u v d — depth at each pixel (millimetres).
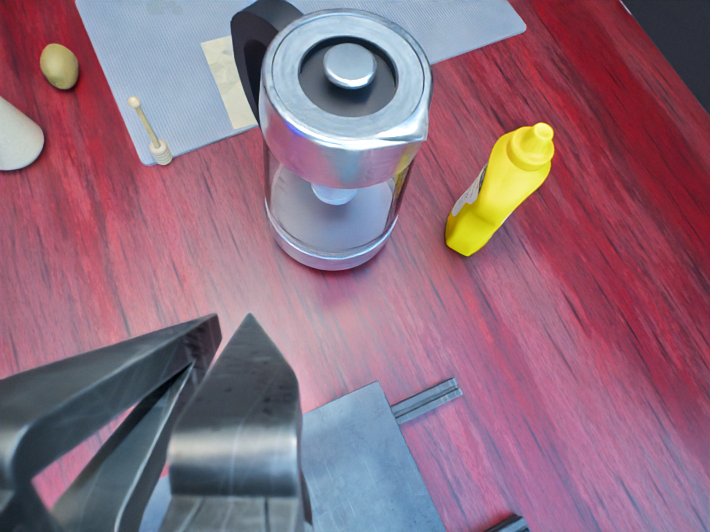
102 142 567
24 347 482
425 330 527
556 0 718
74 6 631
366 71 320
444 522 465
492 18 687
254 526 64
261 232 548
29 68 592
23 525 71
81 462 452
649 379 533
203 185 561
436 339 525
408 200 579
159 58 610
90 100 585
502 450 492
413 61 340
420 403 484
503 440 496
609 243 586
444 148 609
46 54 546
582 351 536
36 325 490
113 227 533
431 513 442
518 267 563
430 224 571
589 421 511
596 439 505
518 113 639
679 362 543
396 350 517
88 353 103
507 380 517
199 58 615
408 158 353
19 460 70
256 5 359
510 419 504
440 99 635
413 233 565
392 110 325
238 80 609
